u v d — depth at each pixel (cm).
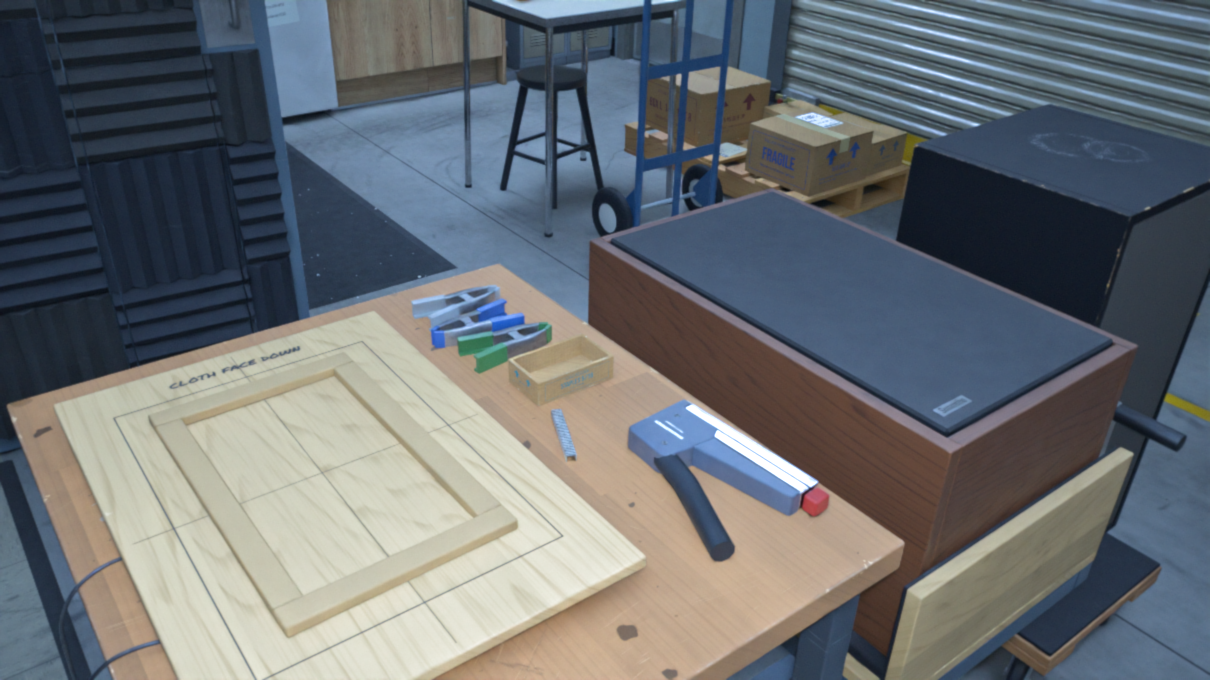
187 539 78.5
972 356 109.4
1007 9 353.6
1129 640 184.4
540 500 83.8
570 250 328.0
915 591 99.9
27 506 209.3
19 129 194.0
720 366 119.9
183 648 68.9
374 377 100.0
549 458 94.8
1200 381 265.6
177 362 108.3
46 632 179.5
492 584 75.1
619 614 77.5
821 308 118.4
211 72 207.8
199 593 73.5
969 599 107.6
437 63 469.0
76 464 92.2
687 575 81.5
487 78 496.8
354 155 402.5
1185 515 216.5
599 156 408.8
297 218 344.8
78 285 213.3
